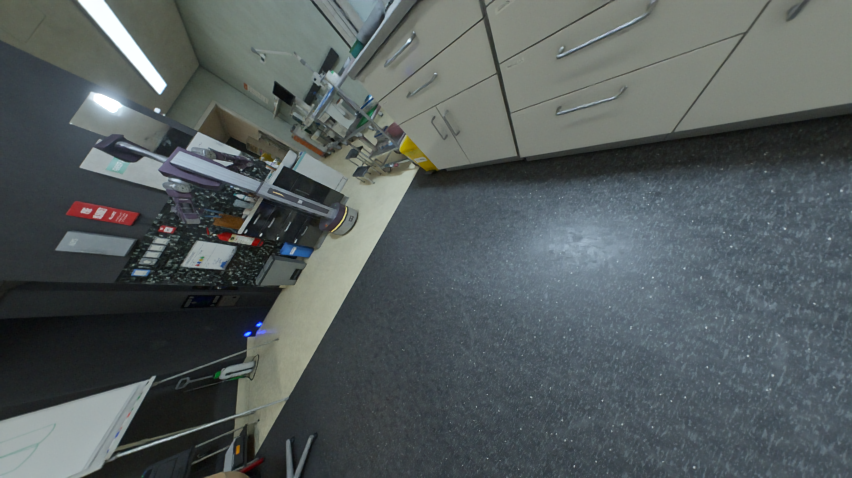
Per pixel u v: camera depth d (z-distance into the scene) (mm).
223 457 1536
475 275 902
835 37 330
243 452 1453
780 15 325
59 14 1569
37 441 1006
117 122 1436
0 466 903
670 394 450
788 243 431
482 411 672
